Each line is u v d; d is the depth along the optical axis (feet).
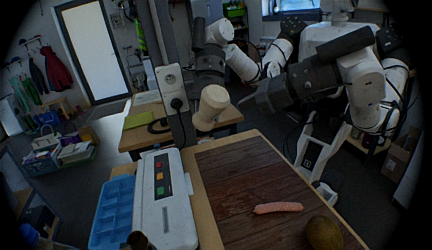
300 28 2.376
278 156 2.210
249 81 2.263
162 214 1.466
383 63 1.607
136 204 1.597
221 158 2.333
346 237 1.291
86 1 11.236
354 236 1.280
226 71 13.395
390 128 1.287
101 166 7.493
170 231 1.329
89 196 6.104
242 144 2.515
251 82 2.284
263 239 1.419
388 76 1.525
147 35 1.946
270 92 1.256
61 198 6.152
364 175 5.125
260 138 2.570
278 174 1.973
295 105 8.849
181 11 12.603
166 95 2.146
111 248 1.394
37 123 12.363
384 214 3.969
